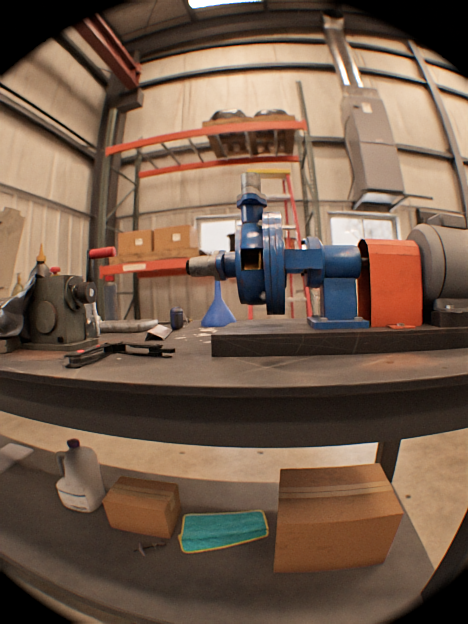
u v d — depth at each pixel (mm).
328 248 439
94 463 859
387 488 617
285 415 310
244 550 668
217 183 4561
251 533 740
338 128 4181
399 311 413
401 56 3689
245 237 419
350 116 3413
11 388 368
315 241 432
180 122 4539
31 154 2883
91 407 344
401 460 1410
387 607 367
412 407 288
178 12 3476
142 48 3962
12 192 2565
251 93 4298
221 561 624
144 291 4767
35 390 358
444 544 689
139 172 4410
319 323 417
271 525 776
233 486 1012
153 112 4576
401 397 290
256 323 546
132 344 430
